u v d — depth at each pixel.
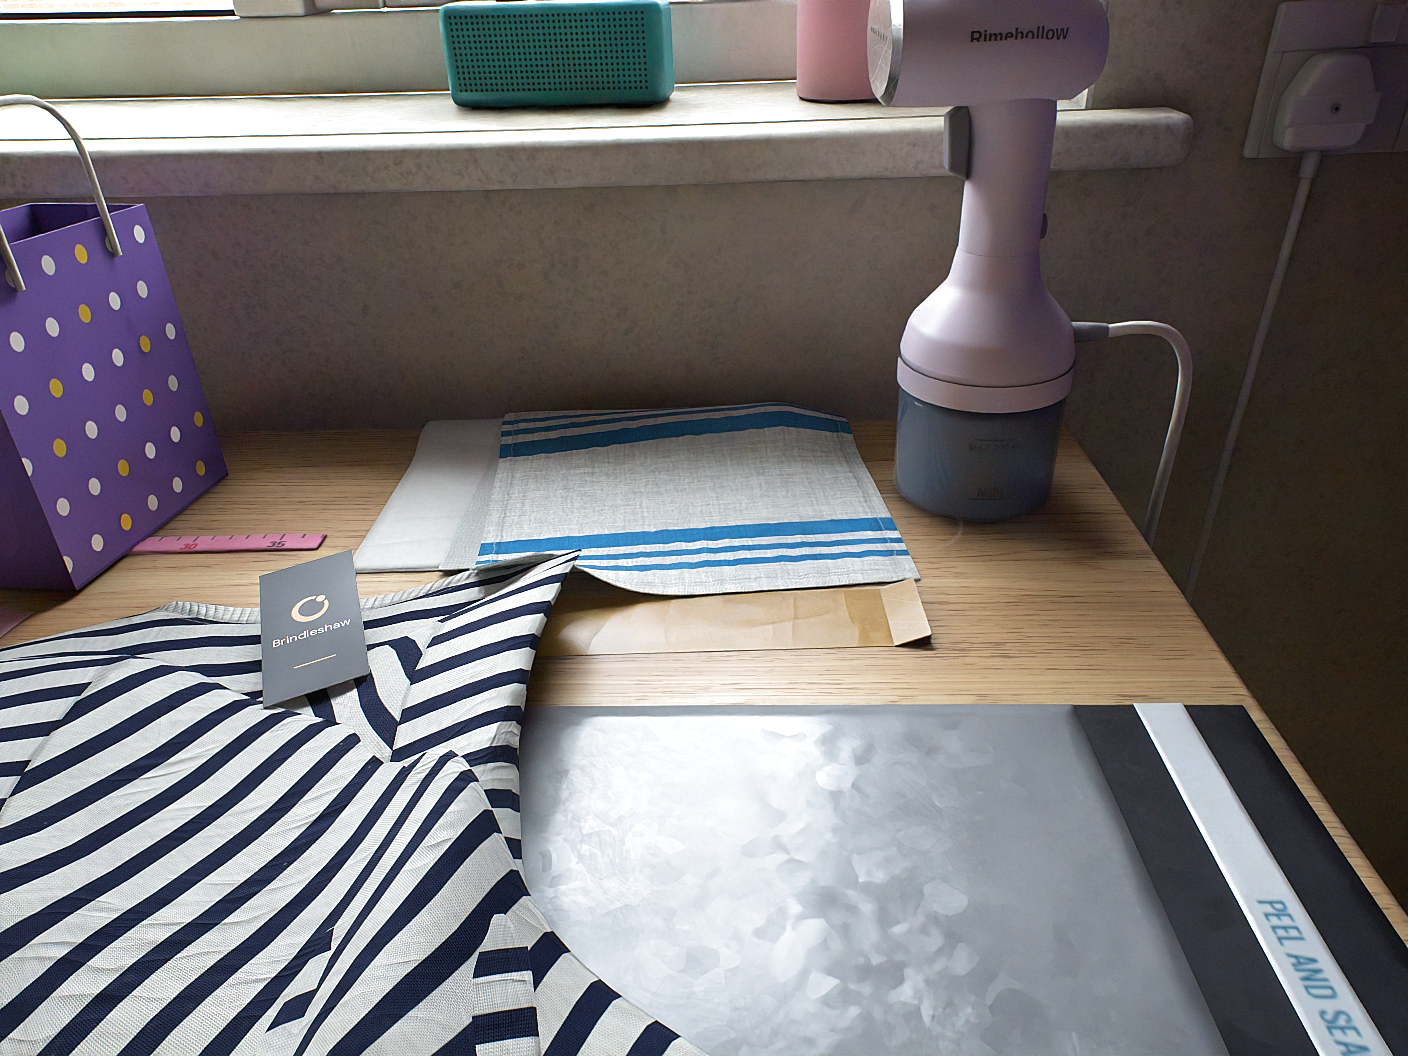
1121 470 0.748
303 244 0.682
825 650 0.462
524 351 0.716
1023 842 0.360
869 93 0.680
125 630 0.488
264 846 0.355
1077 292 0.681
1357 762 0.886
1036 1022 0.301
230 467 0.656
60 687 0.419
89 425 0.528
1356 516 0.762
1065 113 0.609
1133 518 0.769
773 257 0.675
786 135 0.596
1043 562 0.521
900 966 0.318
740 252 0.674
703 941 0.328
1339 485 0.749
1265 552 0.780
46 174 0.621
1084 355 0.704
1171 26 0.599
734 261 0.678
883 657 0.456
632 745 0.410
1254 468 0.744
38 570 0.521
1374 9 0.584
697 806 0.380
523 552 0.541
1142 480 0.752
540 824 0.375
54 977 0.310
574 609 0.498
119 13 0.828
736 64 0.809
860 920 0.333
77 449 0.521
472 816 0.323
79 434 0.522
